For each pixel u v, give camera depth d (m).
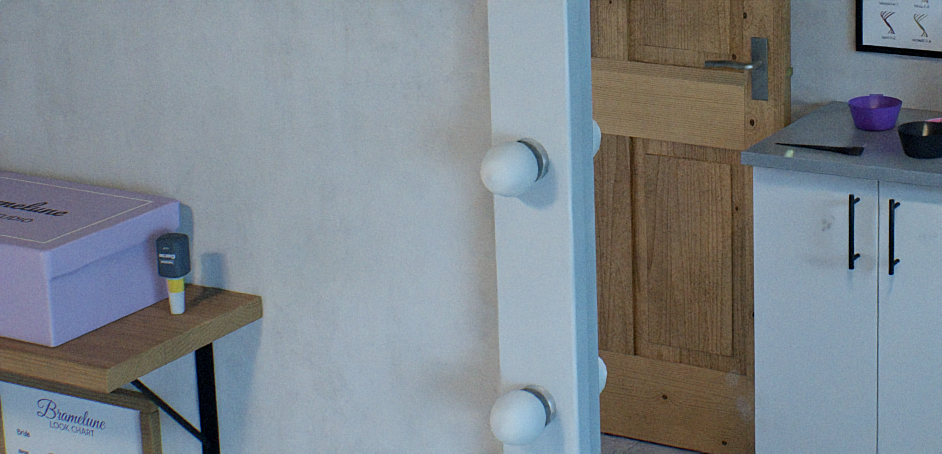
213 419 2.318
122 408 2.370
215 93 2.240
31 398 2.431
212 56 2.233
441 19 2.098
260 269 2.256
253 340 2.278
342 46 2.157
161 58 2.265
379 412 2.220
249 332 2.278
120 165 2.317
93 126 2.325
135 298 2.210
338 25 2.154
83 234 2.139
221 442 2.324
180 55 2.252
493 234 2.116
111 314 2.179
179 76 2.258
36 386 2.413
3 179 2.336
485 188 2.111
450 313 2.157
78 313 2.136
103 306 2.168
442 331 2.165
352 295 2.208
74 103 2.331
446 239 2.143
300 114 2.196
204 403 2.320
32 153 2.372
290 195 2.220
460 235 2.134
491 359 2.145
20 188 2.301
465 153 2.114
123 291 2.193
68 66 2.325
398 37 2.125
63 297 2.116
